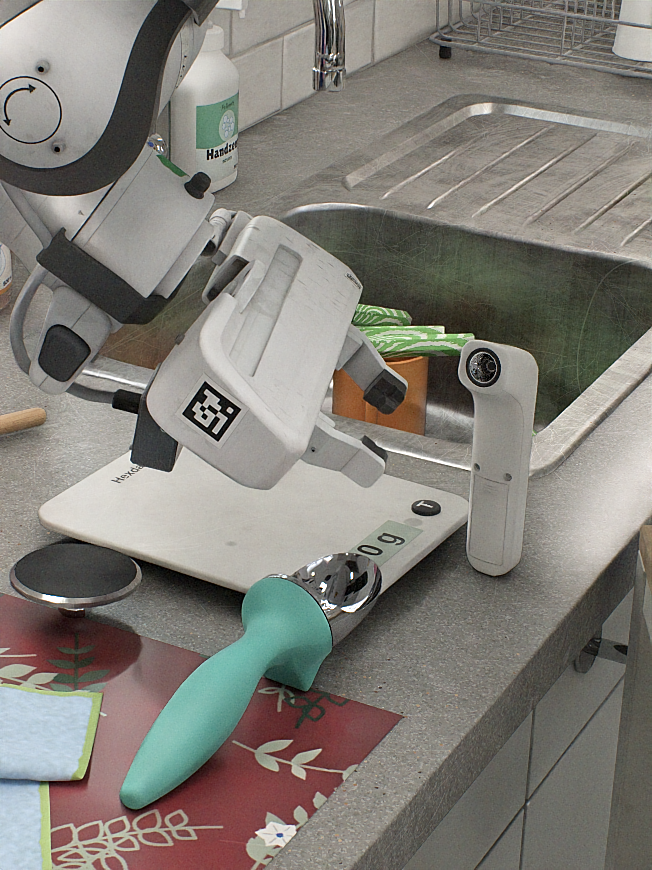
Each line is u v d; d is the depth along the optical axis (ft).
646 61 7.275
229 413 3.285
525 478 3.985
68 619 3.867
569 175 6.390
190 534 4.062
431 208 6.074
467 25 7.648
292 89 6.872
